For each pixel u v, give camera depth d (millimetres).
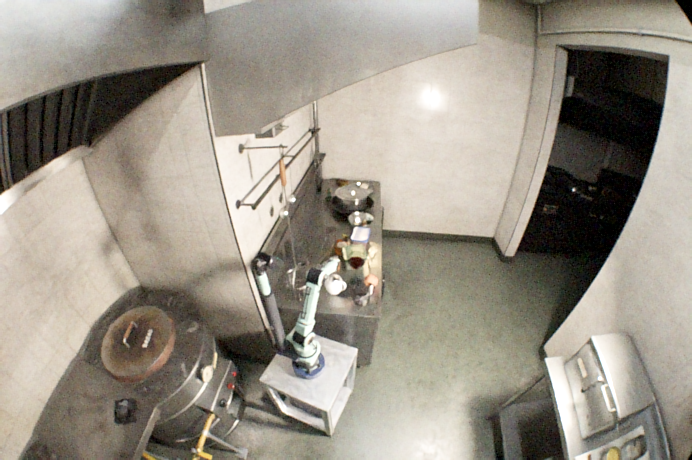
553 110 1717
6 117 340
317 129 2317
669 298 557
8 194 504
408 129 2514
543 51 1561
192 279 1425
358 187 2415
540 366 1673
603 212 2340
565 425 658
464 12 532
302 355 1116
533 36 1600
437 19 568
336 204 2473
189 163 969
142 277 1540
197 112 834
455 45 606
